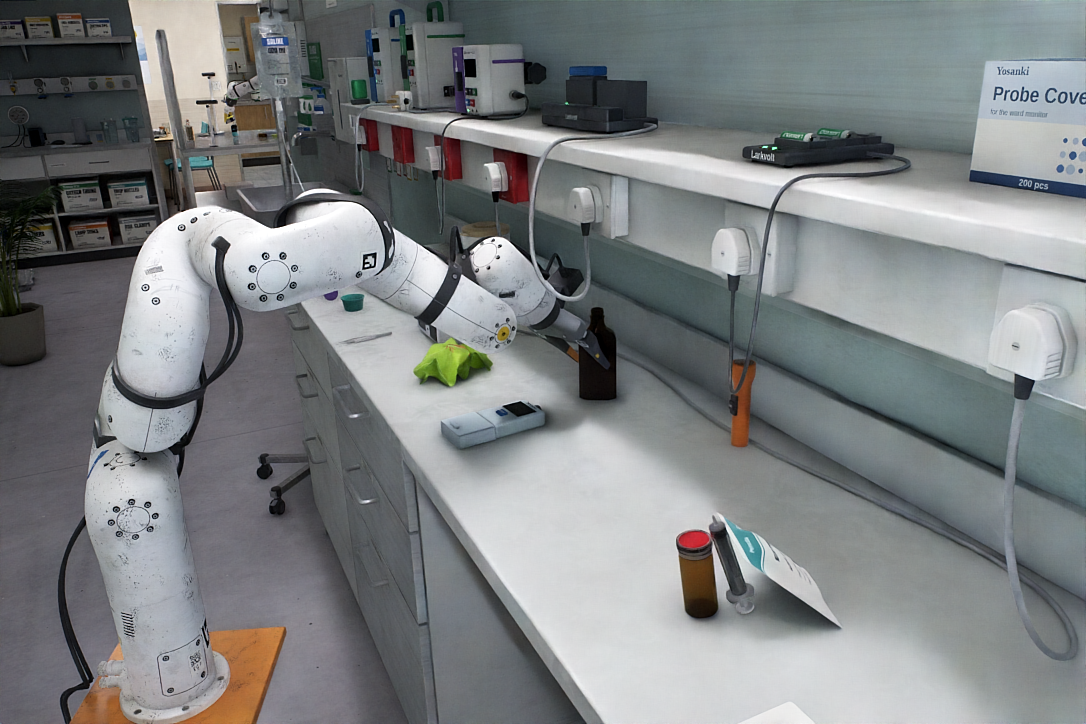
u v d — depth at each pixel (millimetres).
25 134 6648
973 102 908
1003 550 949
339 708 2008
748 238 832
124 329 879
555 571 952
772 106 1196
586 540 1010
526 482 1150
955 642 818
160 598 948
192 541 2731
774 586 912
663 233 1043
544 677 1677
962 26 904
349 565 2211
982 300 648
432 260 1062
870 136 898
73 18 6376
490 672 1615
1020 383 576
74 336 4851
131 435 891
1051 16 816
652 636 841
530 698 1678
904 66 981
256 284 846
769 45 1180
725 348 1368
